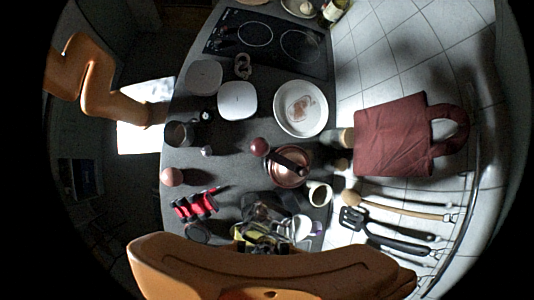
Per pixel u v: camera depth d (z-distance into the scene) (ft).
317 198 1.268
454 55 0.444
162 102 1.338
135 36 3.114
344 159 1.338
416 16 0.718
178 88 1.201
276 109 1.482
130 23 2.388
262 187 1.260
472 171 0.216
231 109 1.233
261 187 1.257
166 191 0.892
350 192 1.052
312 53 1.889
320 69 1.858
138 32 3.209
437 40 0.569
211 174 1.128
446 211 0.298
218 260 0.167
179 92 1.197
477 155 0.207
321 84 1.820
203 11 4.633
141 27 3.105
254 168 1.288
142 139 1.119
